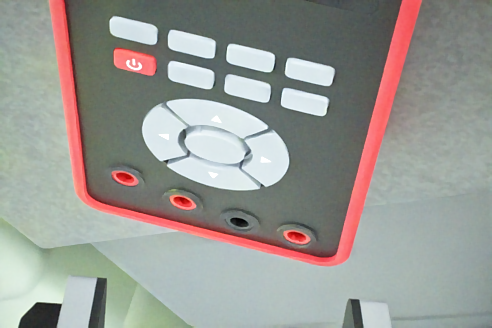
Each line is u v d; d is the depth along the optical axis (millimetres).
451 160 391
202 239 494
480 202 420
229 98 315
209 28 292
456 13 332
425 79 359
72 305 205
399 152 395
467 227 436
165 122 331
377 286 490
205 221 374
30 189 481
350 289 499
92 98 331
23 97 424
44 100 422
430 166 397
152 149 344
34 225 507
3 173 475
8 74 414
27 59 404
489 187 399
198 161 344
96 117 339
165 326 668
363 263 477
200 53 300
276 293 519
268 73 301
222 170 344
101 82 323
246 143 335
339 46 285
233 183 349
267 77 303
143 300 658
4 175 476
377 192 418
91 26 304
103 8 296
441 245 451
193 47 298
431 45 346
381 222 448
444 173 398
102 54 312
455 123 374
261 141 327
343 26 279
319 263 374
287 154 329
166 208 373
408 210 436
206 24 291
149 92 322
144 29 297
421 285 480
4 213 504
